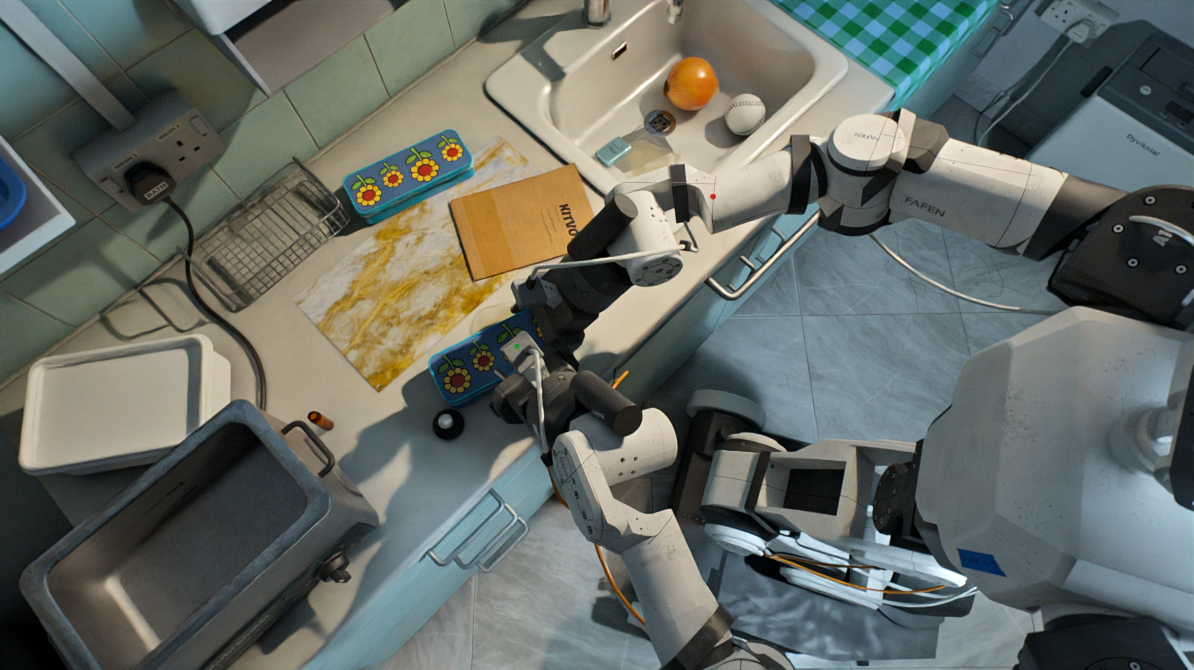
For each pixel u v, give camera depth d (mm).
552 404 760
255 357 999
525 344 784
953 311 1984
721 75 1338
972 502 642
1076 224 674
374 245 1070
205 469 798
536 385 814
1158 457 534
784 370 1920
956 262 2038
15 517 1219
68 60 743
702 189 796
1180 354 528
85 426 892
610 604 1707
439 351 1010
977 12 1237
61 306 971
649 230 787
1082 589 553
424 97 1169
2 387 987
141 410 900
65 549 718
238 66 775
